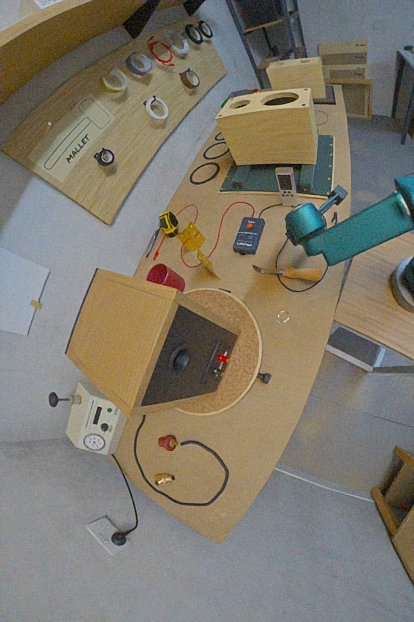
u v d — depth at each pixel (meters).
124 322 0.264
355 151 1.304
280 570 0.268
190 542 0.362
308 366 0.419
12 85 0.174
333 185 0.498
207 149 0.825
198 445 0.459
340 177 0.492
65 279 0.550
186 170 0.836
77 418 0.533
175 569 0.253
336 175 0.500
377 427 0.813
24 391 0.481
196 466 0.457
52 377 0.569
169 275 0.564
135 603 0.140
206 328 0.324
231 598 0.183
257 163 0.586
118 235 0.669
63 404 0.617
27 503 0.265
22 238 0.405
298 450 0.996
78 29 0.163
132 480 0.523
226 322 0.384
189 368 0.312
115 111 0.451
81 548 0.226
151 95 0.514
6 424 0.420
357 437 0.855
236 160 0.606
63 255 0.524
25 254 0.425
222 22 0.534
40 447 0.499
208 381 0.383
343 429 0.915
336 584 0.190
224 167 0.731
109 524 0.336
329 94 0.589
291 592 0.191
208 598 0.180
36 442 0.509
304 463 0.948
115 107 0.443
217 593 0.195
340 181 0.489
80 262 0.578
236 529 0.451
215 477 0.426
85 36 0.211
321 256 0.470
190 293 0.574
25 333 0.466
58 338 0.570
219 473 0.426
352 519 0.477
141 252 0.779
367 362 0.965
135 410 0.226
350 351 1.035
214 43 0.591
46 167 0.375
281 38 0.910
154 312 0.244
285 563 0.293
